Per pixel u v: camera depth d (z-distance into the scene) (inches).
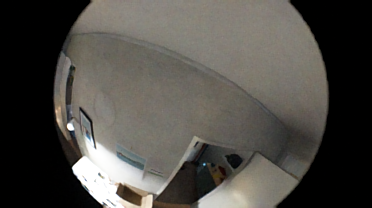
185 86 19.88
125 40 15.57
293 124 16.53
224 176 54.58
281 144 34.25
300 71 3.38
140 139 19.33
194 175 80.11
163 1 4.59
